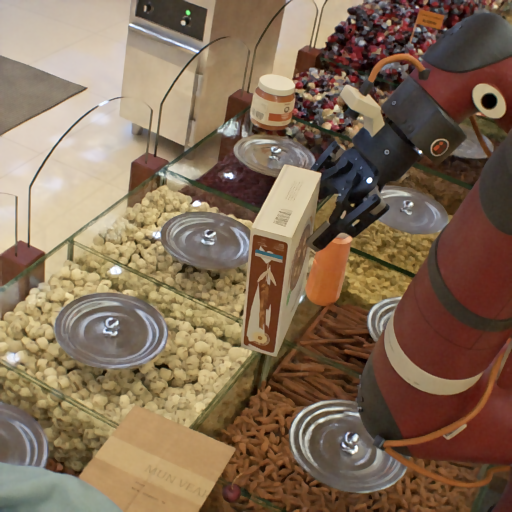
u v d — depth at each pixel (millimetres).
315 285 1549
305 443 1305
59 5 4927
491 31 948
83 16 4839
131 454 1216
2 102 3853
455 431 875
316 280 1543
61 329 1404
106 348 1400
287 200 989
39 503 1110
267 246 959
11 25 4592
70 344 1379
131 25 3461
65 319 1425
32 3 4896
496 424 880
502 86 964
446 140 968
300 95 2328
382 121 995
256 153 2004
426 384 805
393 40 2517
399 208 1909
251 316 1035
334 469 1272
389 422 879
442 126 959
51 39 4512
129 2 5126
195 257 1643
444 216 1900
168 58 3437
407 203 1881
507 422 880
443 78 967
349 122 2266
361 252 1734
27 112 3812
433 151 973
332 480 1241
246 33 3565
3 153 3512
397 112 988
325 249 1508
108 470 1185
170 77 3470
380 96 2424
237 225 1735
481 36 949
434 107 962
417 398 828
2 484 1126
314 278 1546
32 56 4307
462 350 750
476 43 949
